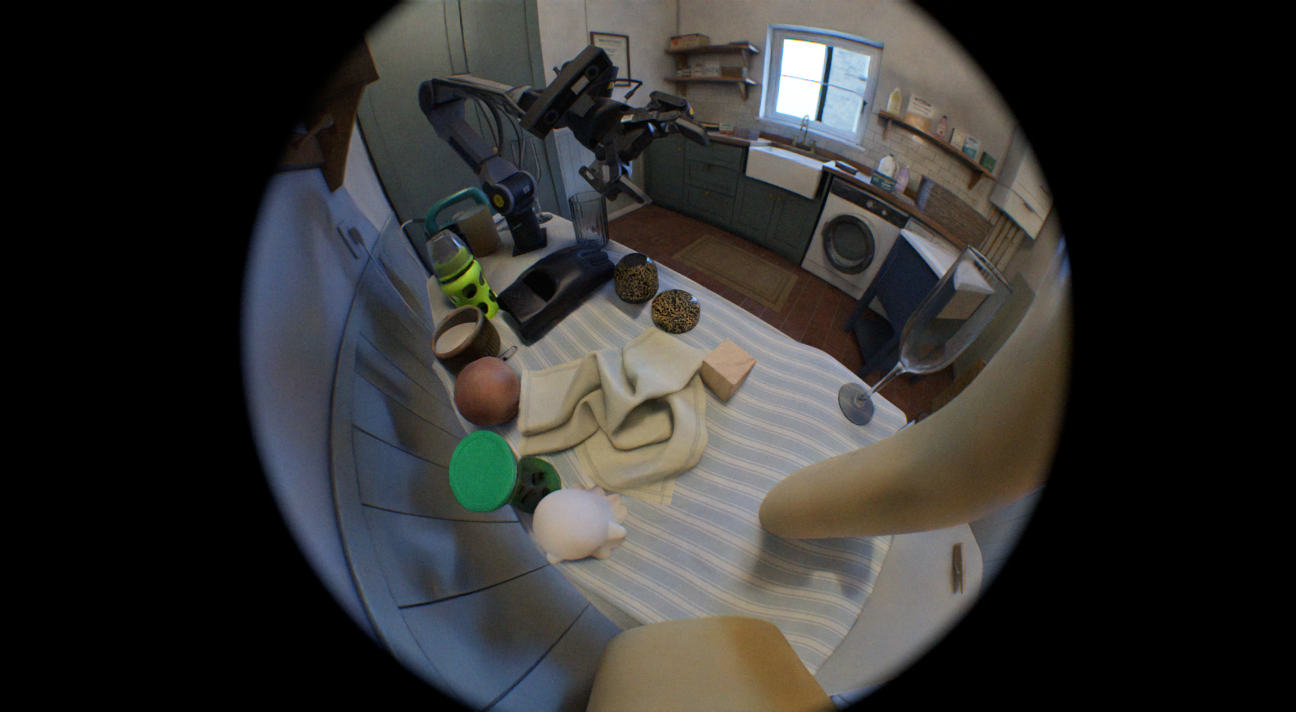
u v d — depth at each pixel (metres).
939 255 0.756
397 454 0.167
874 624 0.066
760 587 0.128
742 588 0.130
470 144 0.288
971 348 0.952
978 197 0.626
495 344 0.275
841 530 0.083
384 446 0.152
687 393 0.247
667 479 0.197
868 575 0.108
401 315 0.397
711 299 0.346
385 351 0.261
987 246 0.727
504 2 0.320
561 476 0.199
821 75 1.078
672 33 1.329
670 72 1.687
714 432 0.228
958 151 0.531
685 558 0.153
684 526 0.172
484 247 0.443
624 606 0.123
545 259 0.344
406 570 0.070
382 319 0.293
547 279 0.377
